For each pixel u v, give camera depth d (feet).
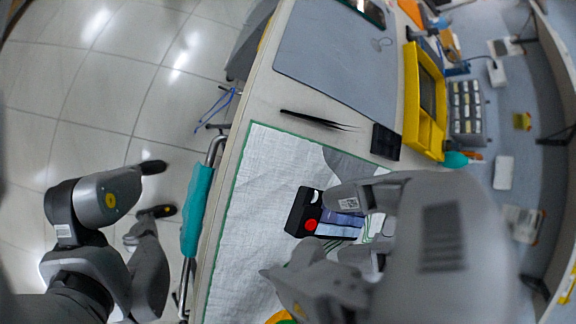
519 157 1.203
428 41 1.535
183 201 3.037
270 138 0.778
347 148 0.971
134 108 2.576
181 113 2.908
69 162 2.167
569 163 0.584
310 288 0.211
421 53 1.226
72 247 0.593
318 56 0.844
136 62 2.473
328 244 0.972
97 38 2.073
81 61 2.034
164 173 2.877
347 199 0.430
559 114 0.698
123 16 2.182
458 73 1.458
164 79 2.719
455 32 1.900
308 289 0.210
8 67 1.277
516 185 1.200
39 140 1.871
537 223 0.869
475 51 1.659
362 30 0.986
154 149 2.779
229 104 3.238
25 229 1.730
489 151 1.563
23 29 1.215
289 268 0.279
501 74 1.306
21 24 1.141
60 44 1.758
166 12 2.507
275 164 0.797
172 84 2.787
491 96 1.537
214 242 0.715
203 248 0.732
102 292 0.533
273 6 1.307
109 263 0.645
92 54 2.099
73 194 0.647
